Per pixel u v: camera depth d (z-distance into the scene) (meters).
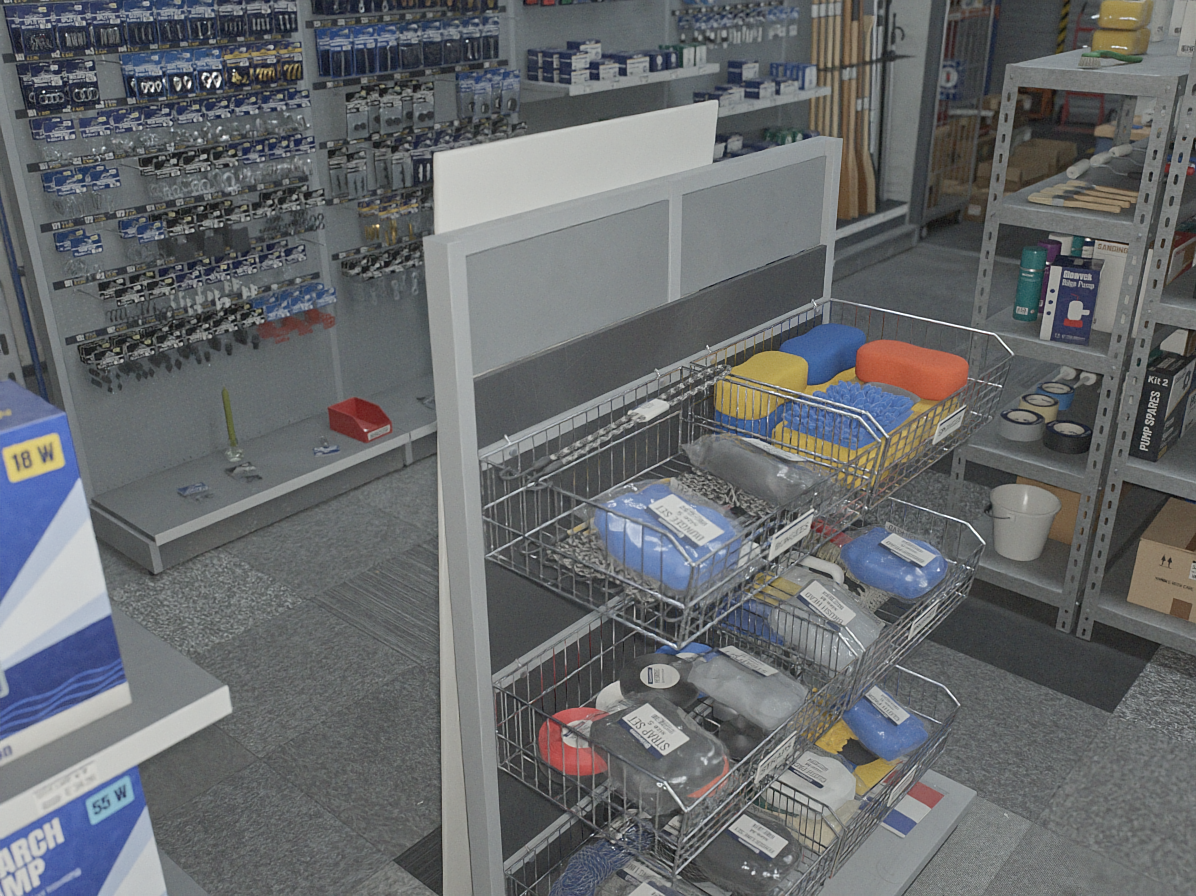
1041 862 2.393
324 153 3.961
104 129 3.252
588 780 1.761
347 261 4.114
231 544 3.659
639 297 1.811
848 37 6.081
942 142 7.995
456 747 1.954
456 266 1.470
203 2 3.387
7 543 1.124
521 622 1.781
